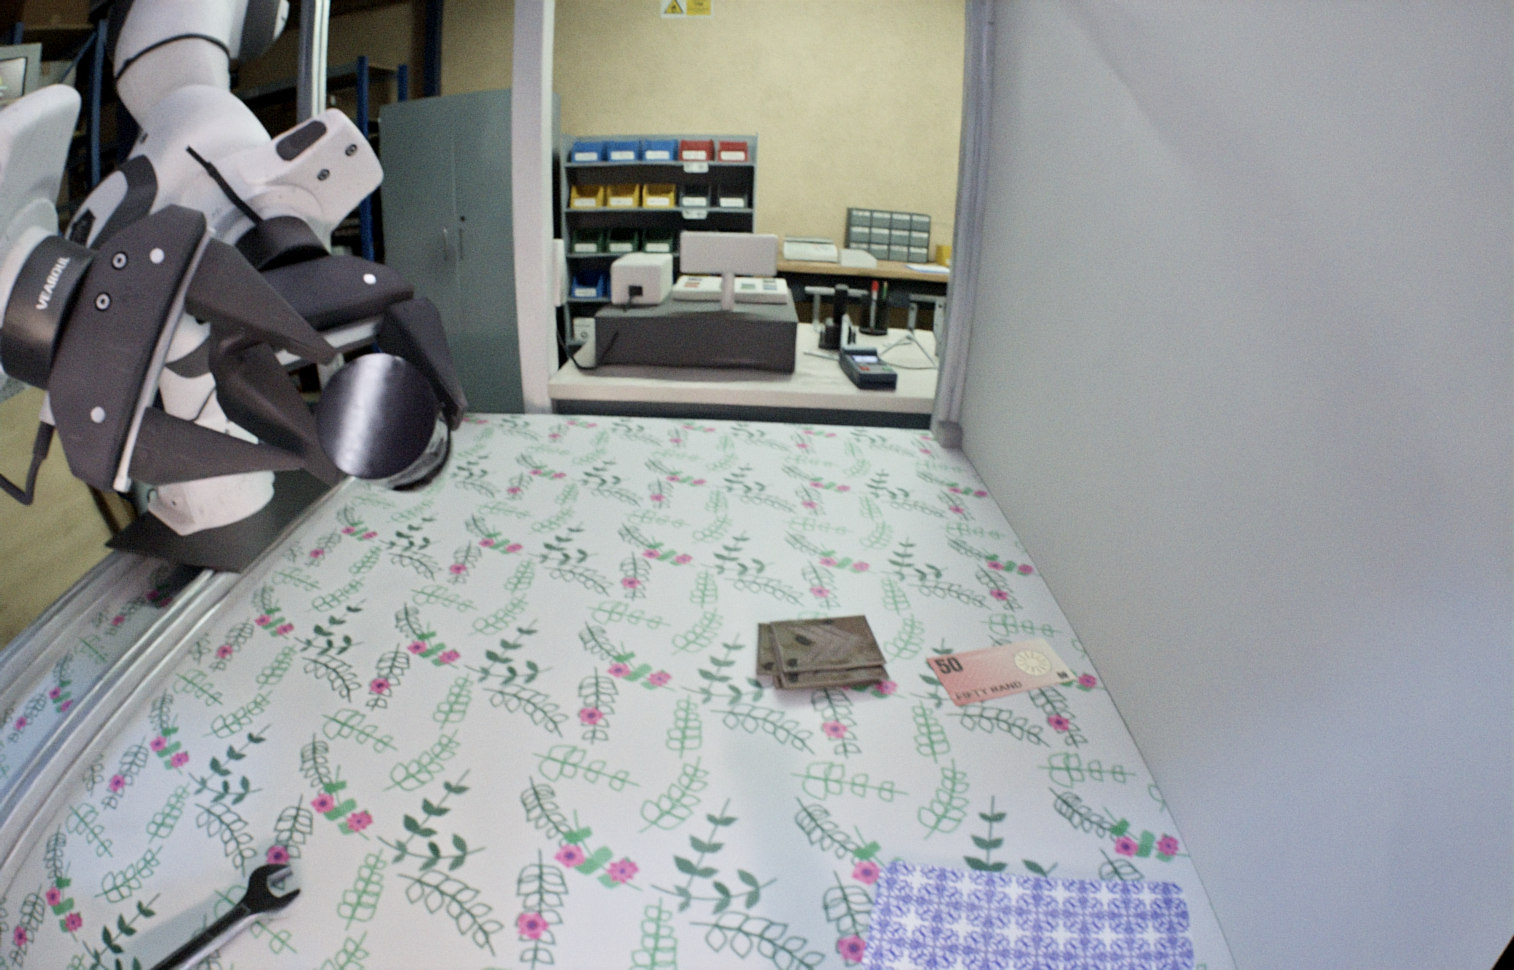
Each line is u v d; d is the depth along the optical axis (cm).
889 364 145.8
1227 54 35.8
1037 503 79.3
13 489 15.9
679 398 127.2
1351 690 26.3
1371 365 26.7
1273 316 36.0
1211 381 44.1
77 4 112.7
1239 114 36.3
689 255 136.2
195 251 21.5
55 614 49.3
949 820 45.1
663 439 112.7
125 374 18.5
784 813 46.3
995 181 93.9
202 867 33.3
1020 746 51.8
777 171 354.0
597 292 345.1
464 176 305.5
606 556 79.0
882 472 103.1
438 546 79.0
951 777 49.1
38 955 17.9
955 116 334.7
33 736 37.1
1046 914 36.0
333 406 23.4
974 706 56.7
